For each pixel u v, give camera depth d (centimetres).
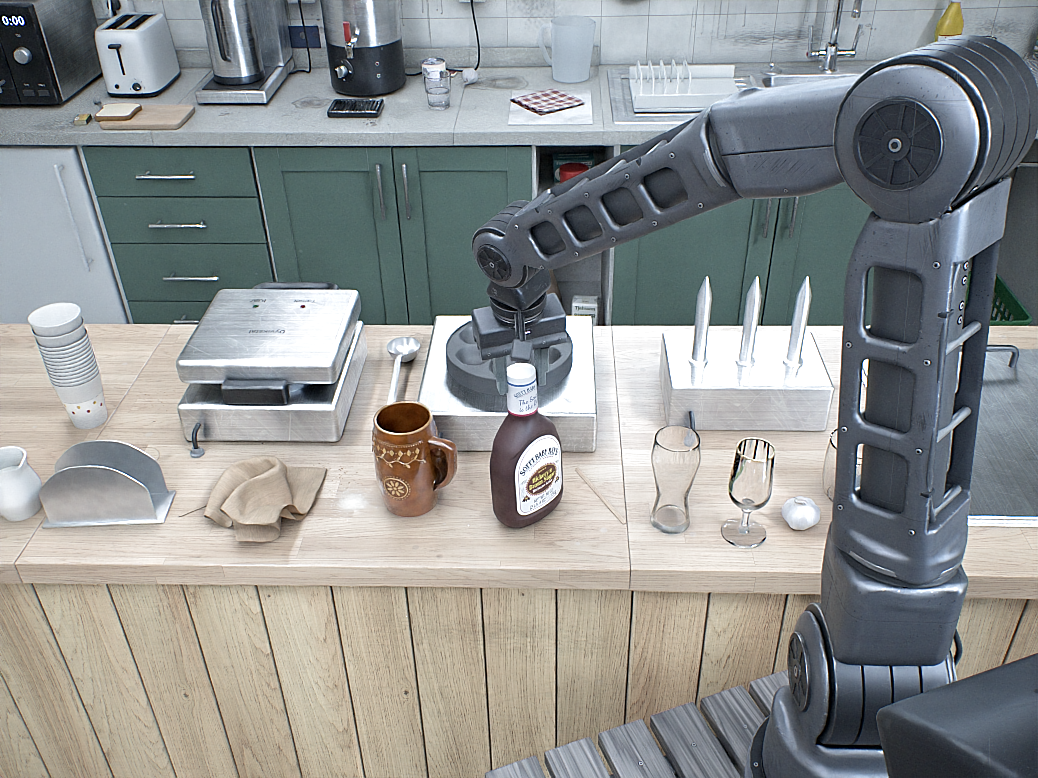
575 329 167.1
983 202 71.5
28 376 172.1
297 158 278.6
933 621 87.7
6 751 162.4
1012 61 70.3
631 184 91.0
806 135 76.3
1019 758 29.9
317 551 134.2
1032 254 322.1
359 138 272.3
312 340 154.3
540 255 105.0
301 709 153.6
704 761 114.2
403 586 133.7
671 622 139.1
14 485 137.3
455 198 284.5
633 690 147.9
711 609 137.2
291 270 299.4
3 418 161.8
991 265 78.1
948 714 32.6
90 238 297.3
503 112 282.5
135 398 165.8
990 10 305.3
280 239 293.5
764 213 282.6
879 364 80.4
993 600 133.9
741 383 150.7
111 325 186.2
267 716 154.9
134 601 140.8
